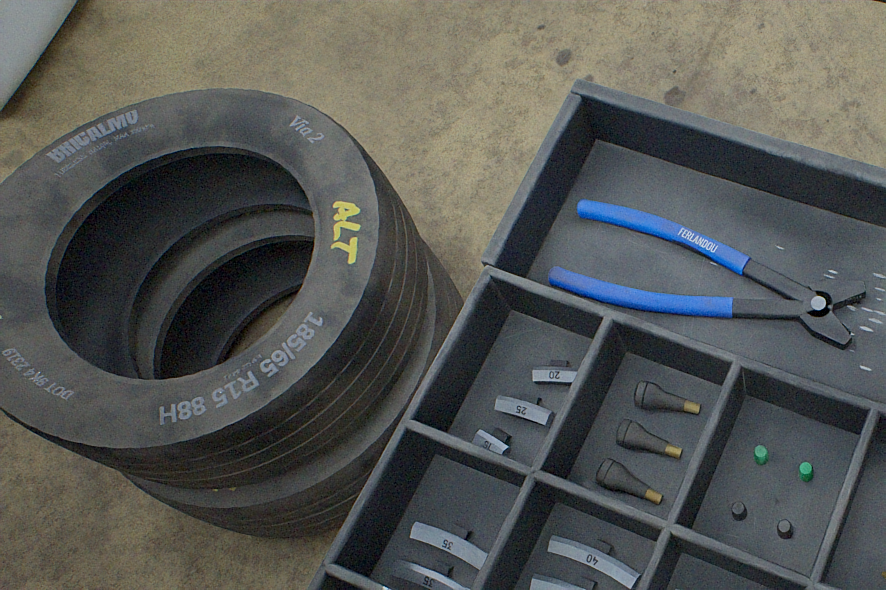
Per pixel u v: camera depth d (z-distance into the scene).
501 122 1.737
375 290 1.209
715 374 0.575
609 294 0.612
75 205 1.289
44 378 1.171
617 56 1.771
